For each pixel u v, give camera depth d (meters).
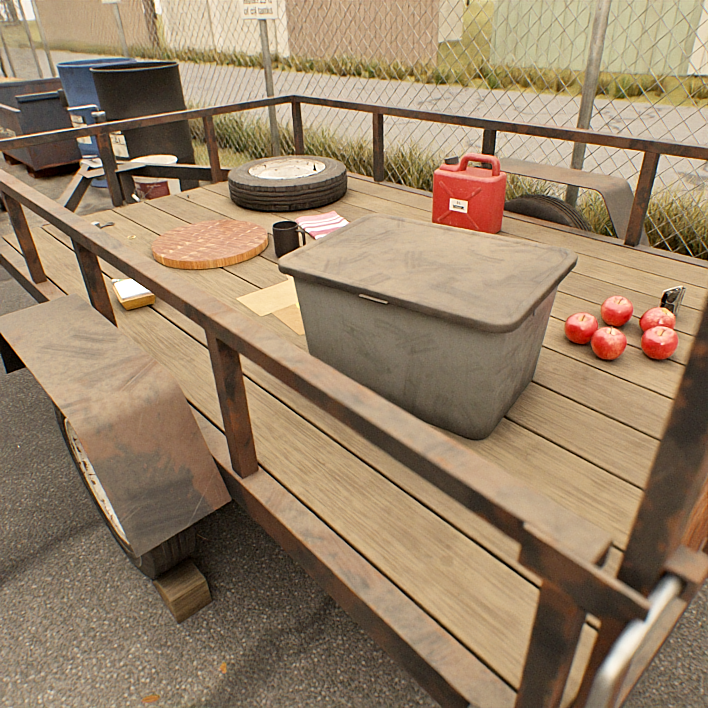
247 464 1.013
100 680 1.192
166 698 1.156
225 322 0.825
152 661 1.223
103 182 4.482
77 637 1.276
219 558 1.444
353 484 1.003
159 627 1.289
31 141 2.160
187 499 1.027
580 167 2.274
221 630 1.277
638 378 1.242
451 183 1.961
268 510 0.960
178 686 1.176
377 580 0.833
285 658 1.217
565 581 0.477
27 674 1.209
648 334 1.287
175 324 1.546
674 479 0.427
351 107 2.580
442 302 0.968
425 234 1.249
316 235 2.034
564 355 1.340
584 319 1.359
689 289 1.595
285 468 1.044
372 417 0.625
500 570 0.842
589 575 0.453
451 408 1.075
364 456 1.063
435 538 0.896
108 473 0.959
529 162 2.270
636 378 1.242
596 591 0.454
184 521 1.019
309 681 1.174
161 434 1.016
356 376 1.195
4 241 2.147
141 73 3.631
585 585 0.461
